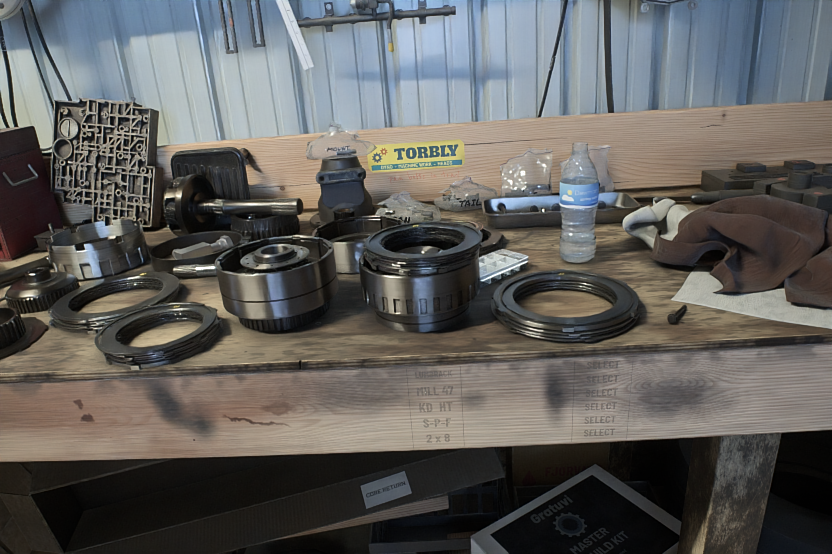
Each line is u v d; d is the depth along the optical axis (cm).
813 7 139.9
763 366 75.1
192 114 155.2
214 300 98.9
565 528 116.5
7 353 84.6
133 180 142.5
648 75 147.3
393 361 76.4
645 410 78.1
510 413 79.0
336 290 89.9
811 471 149.9
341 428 80.8
